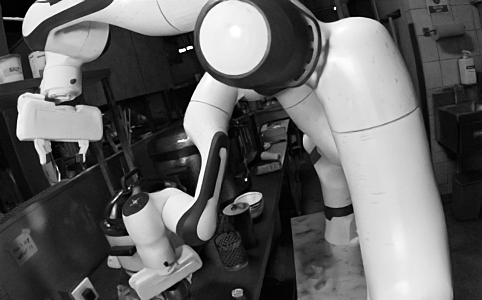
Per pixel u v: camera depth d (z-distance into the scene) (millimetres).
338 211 851
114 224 792
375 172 258
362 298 631
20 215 728
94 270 1001
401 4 1630
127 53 1554
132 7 305
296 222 1105
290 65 227
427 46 1577
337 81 247
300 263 855
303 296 712
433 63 1606
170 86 2053
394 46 231
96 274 960
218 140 602
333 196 845
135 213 550
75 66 481
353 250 830
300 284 762
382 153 247
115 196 865
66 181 1008
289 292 1416
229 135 1211
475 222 1568
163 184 888
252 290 710
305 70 242
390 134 238
